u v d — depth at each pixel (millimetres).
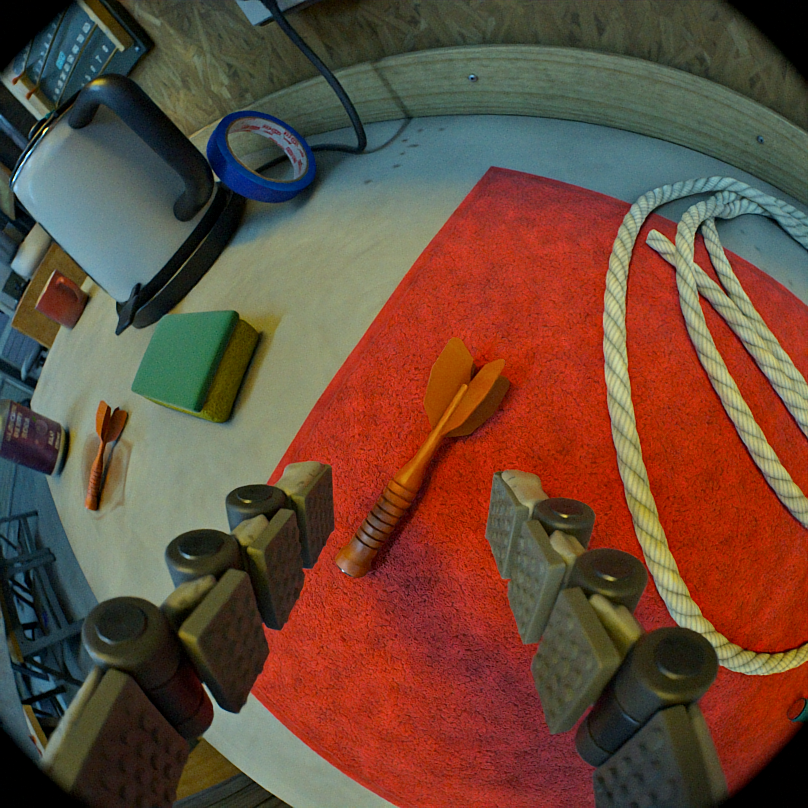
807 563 57
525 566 64
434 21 156
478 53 167
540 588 55
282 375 183
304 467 94
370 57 209
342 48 202
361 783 86
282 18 124
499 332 146
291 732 109
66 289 370
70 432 281
